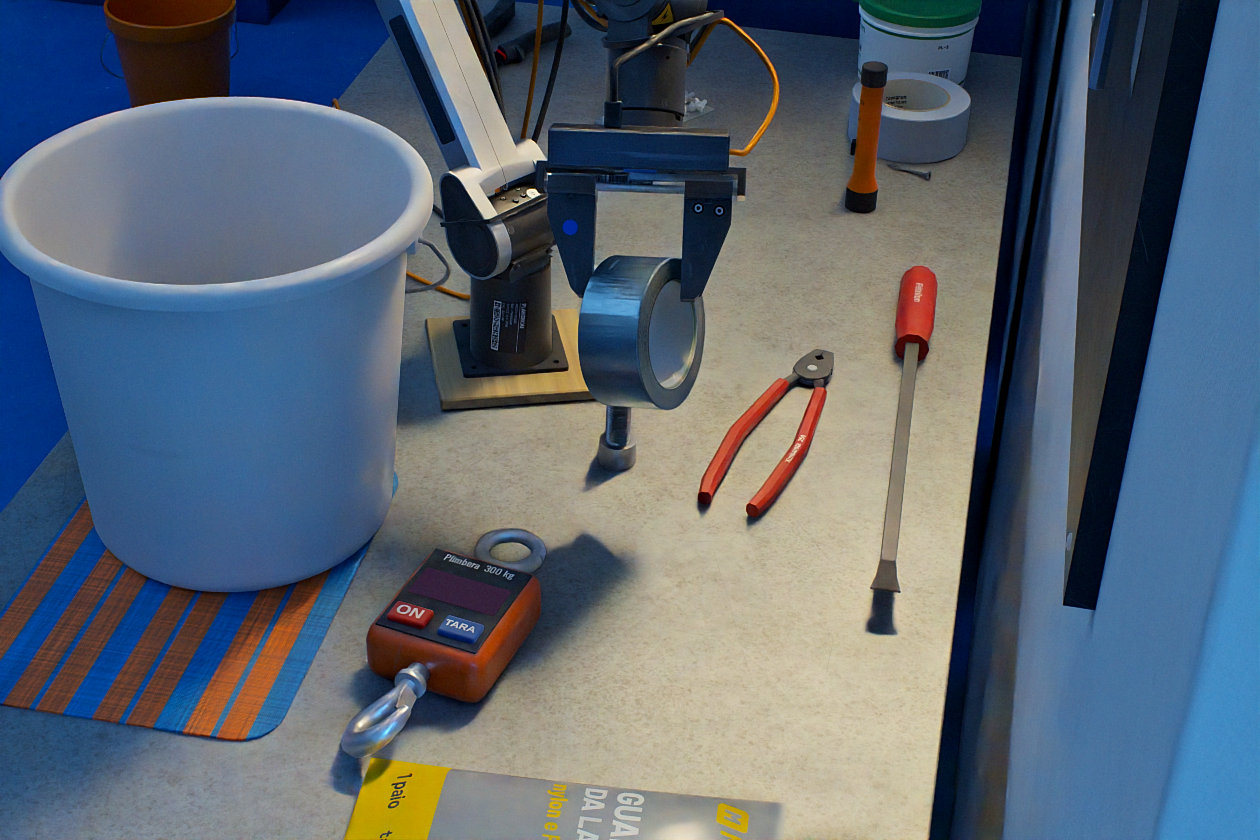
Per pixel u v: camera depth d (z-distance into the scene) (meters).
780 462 1.572
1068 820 0.846
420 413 1.640
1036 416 1.718
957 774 2.526
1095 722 0.788
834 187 2.009
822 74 2.244
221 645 1.385
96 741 1.303
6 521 1.500
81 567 1.453
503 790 1.245
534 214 1.617
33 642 1.381
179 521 1.380
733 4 2.449
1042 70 3.426
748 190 1.998
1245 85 0.601
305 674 1.364
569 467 1.582
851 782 1.293
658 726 1.332
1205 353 0.606
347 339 1.336
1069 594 0.860
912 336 1.715
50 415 3.230
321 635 1.397
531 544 1.455
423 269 1.843
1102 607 0.830
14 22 4.579
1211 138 0.673
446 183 1.598
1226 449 0.531
